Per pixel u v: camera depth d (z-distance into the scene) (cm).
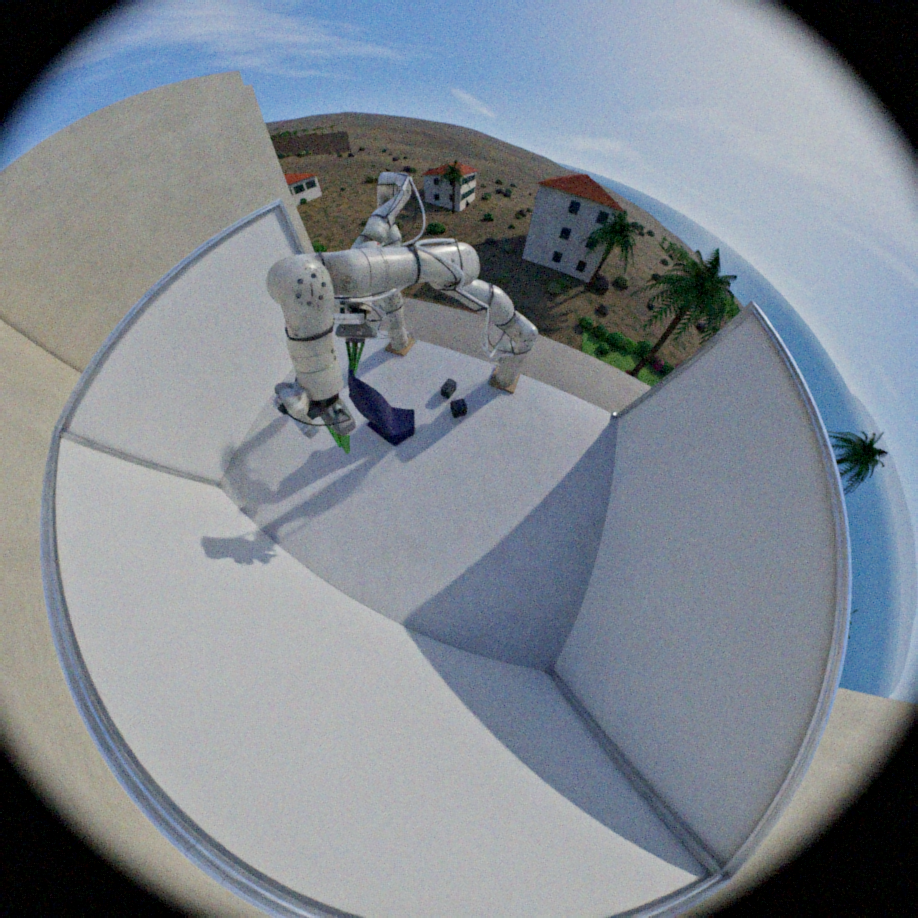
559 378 198.3
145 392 37.0
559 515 75.2
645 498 56.6
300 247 70.2
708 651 16.0
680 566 33.5
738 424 29.1
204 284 43.5
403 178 41.2
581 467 82.4
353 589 64.7
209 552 37.9
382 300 76.0
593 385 196.4
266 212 48.1
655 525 47.8
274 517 73.3
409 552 70.7
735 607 16.1
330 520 74.2
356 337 54.6
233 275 51.9
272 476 80.0
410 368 101.0
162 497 38.3
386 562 69.1
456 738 21.1
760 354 23.3
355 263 22.1
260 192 104.3
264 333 78.0
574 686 39.4
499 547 71.4
